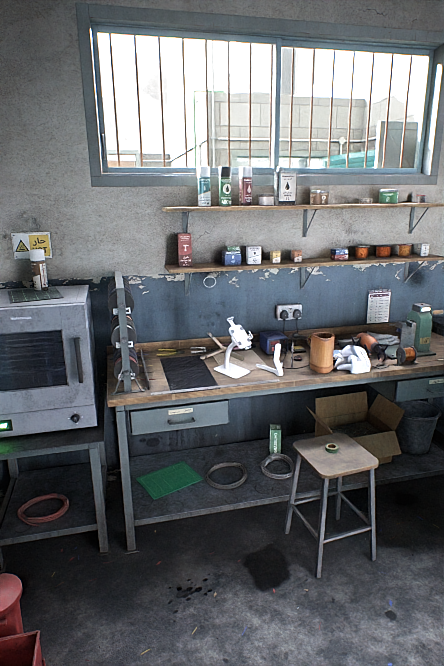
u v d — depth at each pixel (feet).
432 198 8.941
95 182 7.426
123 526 7.784
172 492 7.772
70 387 6.591
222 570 6.840
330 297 9.018
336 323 9.211
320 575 6.677
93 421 6.852
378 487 8.741
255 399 9.258
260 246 8.392
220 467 8.475
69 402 6.650
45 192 7.307
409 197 8.820
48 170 7.229
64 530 6.946
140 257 7.939
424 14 7.928
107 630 5.912
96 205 7.539
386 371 7.307
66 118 7.088
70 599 6.377
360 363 7.116
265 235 8.356
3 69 6.723
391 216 8.842
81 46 6.861
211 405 6.813
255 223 8.250
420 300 9.528
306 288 8.842
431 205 8.316
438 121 8.516
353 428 8.845
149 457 8.831
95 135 7.237
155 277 8.096
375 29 7.792
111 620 6.051
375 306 9.244
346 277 8.978
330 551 7.181
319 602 6.281
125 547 7.293
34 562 7.035
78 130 7.173
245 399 9.204
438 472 8.337
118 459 8.912
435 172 8.789
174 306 8.325
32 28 6.667
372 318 9.298
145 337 8.358
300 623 5.976
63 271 7.704
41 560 7.072
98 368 8.312
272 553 7.151
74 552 7.224
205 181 7.439
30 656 5.090
